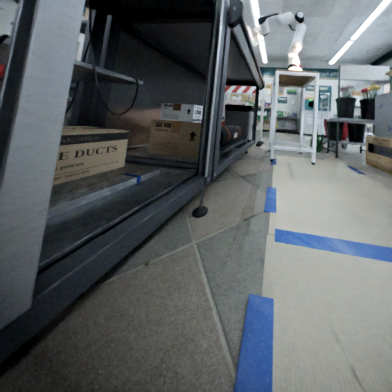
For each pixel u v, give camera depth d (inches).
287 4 125.58
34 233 5.19
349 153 76.01
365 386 6.96
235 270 12.04
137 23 25.92
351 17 134.85
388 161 43.55
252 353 7.69
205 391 6.60
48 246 7.26
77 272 6.64
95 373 6.84
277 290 10.72
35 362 7.02
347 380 7.09
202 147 18.41
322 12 131.47
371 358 7.83
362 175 39.73
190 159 24.38
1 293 4.62
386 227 18.72
